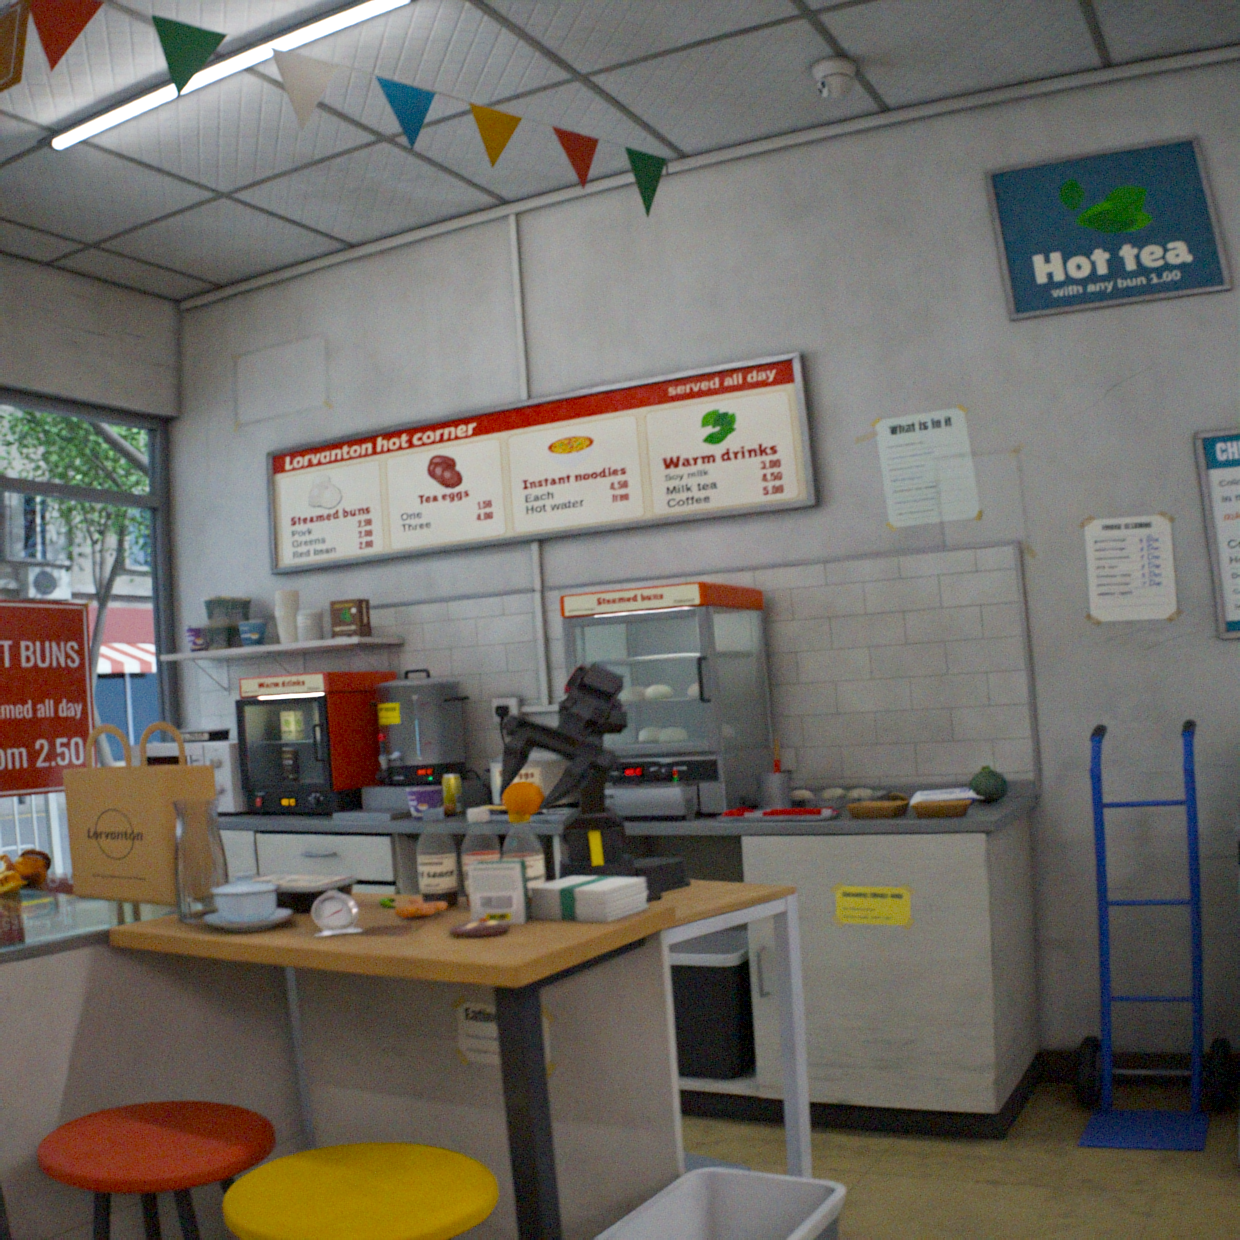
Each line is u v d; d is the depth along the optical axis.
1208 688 2.870
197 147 3.231
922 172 3.223
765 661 3.362
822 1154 2.650
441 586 3.933
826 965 2.776
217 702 4.380
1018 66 2.972
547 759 3.341
